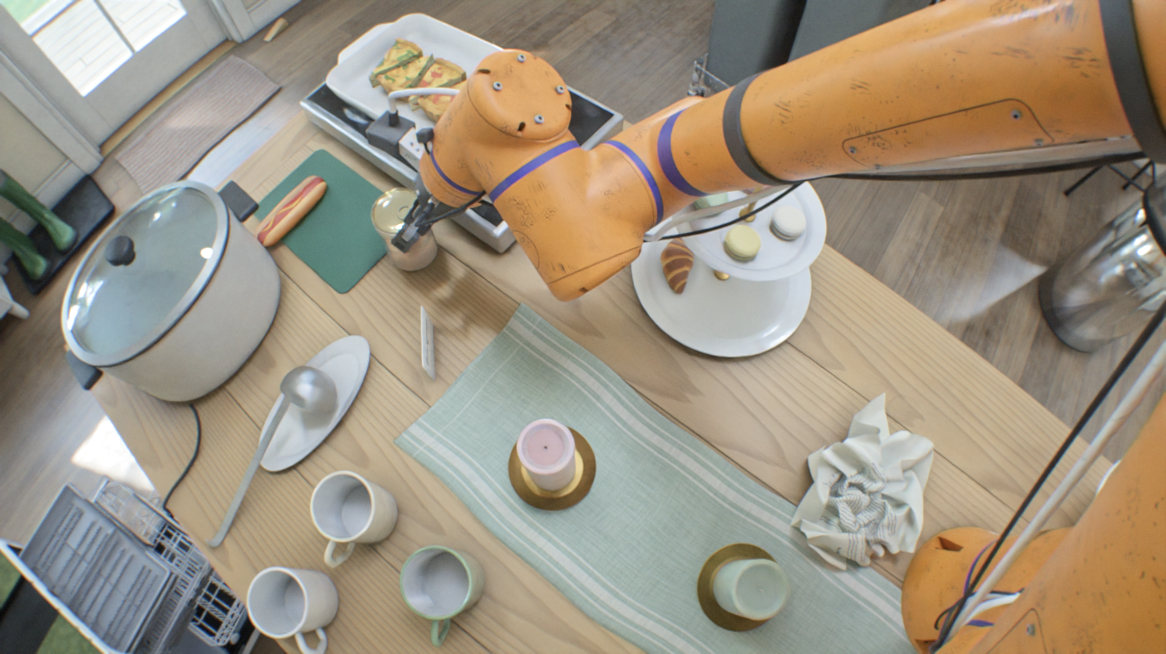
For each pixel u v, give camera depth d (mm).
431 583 645
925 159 288
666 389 755
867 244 1732
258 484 693
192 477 691
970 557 568
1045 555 441
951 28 220
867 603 640
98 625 809
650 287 803
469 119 474
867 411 709
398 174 838
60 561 860
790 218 653
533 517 687
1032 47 184
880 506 664
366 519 673
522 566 664
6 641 703
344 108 872
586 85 1983
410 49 880
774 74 358
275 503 684
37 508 1338
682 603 646
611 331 786
